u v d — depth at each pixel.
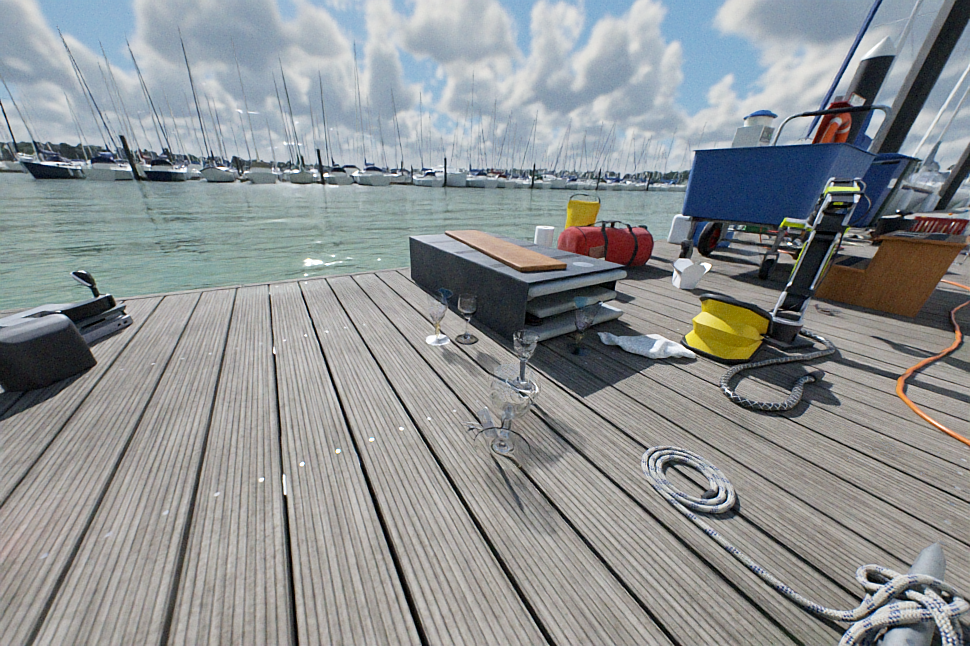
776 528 0.487
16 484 0.522
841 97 3.701
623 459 0.601
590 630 0.370
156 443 0.604
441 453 0.603
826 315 1.336
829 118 3.705
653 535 0.473
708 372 0.894
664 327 1.176
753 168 1.677
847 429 0.695
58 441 0.602
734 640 0.365
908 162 4.444
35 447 0.588
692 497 0.521
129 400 0.715
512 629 0.368
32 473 0.538
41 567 0.412
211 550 0.436
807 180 1.530
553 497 0.525
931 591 0.351
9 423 0.642
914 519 0.507
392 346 0.981
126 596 0.386
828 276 1.519
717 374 0.886
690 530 0.480
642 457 0.598
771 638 0.368
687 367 0.916
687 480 0.562
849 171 1.693
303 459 0.581
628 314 1.291
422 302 1.339
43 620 0.372
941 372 0.931
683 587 0.412
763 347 1.032
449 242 1.444
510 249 1.242
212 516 0.480
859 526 0.494
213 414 0.683
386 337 1.036
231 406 0.707
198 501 0.501
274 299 1.322
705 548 0.457
